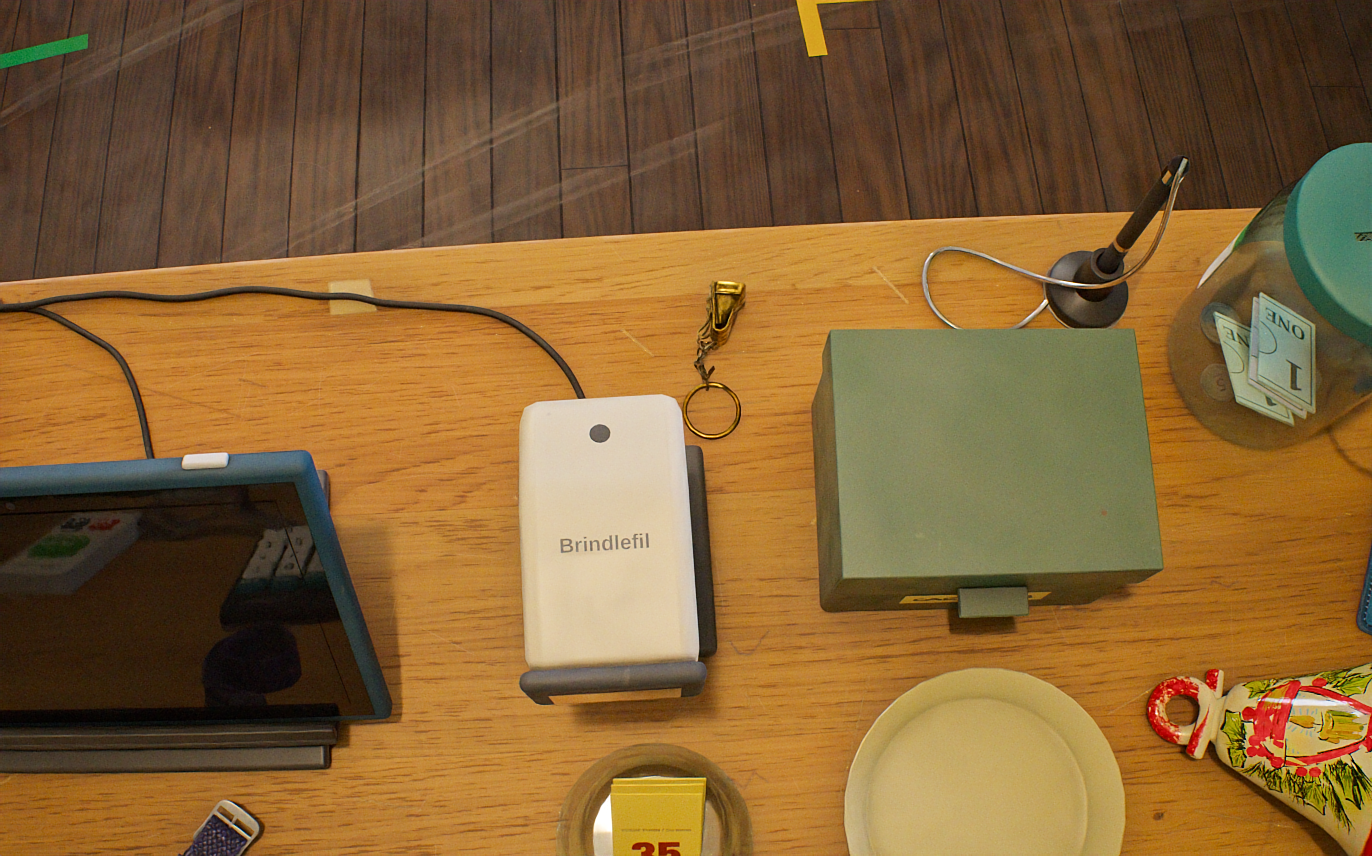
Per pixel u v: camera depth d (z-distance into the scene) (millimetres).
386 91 1586
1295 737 554
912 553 546
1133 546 547
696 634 458
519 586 637
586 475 469
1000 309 685
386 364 674
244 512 485
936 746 610
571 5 1627
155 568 505
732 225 1528
